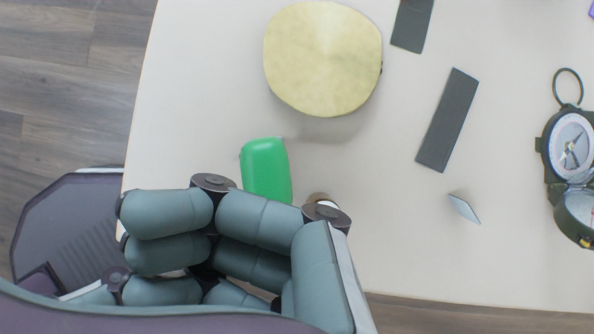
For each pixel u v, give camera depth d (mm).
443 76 276
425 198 285
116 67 1100
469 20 272
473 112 280
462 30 273
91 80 1101
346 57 259
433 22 272
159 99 272
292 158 279
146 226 93
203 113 274
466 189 285
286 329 51
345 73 260
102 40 1090
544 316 1229
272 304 123
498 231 290
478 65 276
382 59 274
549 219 291
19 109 1100
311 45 257
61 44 1085
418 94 277
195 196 106
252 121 276
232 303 119
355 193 283
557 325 1236
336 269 82
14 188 1125
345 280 83
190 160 277
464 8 271
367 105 277
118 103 1111
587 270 297
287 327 52
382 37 272
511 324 1226
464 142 282
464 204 257
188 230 107
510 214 289
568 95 280
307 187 282
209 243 118
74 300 141
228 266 119
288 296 108
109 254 897
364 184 283
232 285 123
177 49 269
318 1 268
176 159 277
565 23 274
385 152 281
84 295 143
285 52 257
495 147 283
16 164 1118
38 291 814
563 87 280
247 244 120
